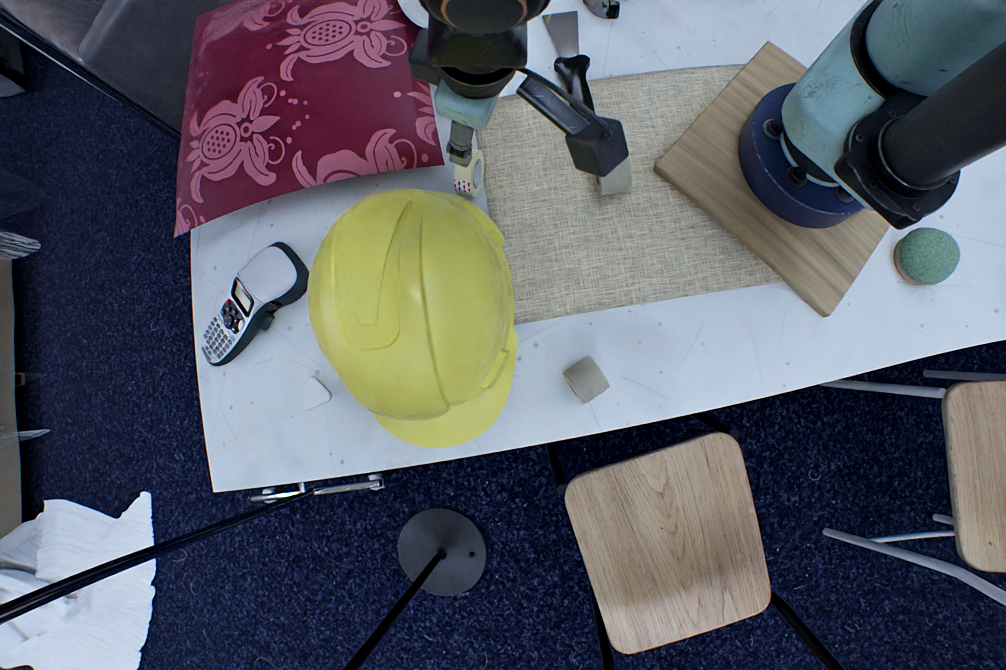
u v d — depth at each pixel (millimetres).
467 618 1234
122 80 791
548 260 493
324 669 1280
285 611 1313
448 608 1244
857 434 1122
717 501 748
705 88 483
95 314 1531
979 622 1026
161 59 825
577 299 485
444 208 379
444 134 524
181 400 1427
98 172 1601
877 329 436
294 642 1301
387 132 454
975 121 189
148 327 1477
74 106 1663
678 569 747
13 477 1456
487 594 1233
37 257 1617
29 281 1613
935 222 433
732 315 462
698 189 460
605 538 770
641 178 486
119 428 1466
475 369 402
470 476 1267
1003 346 1071
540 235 496
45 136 1673
